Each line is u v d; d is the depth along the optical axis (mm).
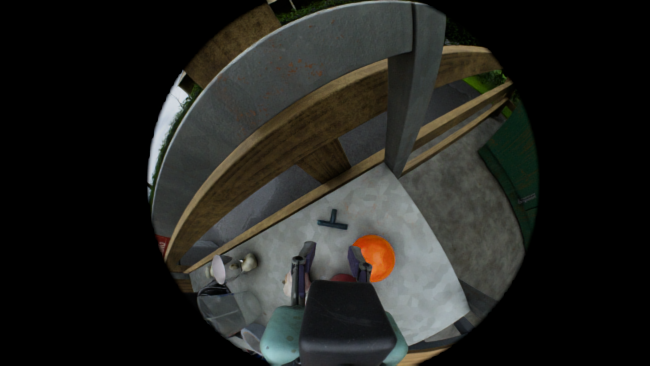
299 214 291
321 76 61
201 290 211
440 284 171
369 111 212
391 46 56
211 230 1419
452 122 422
